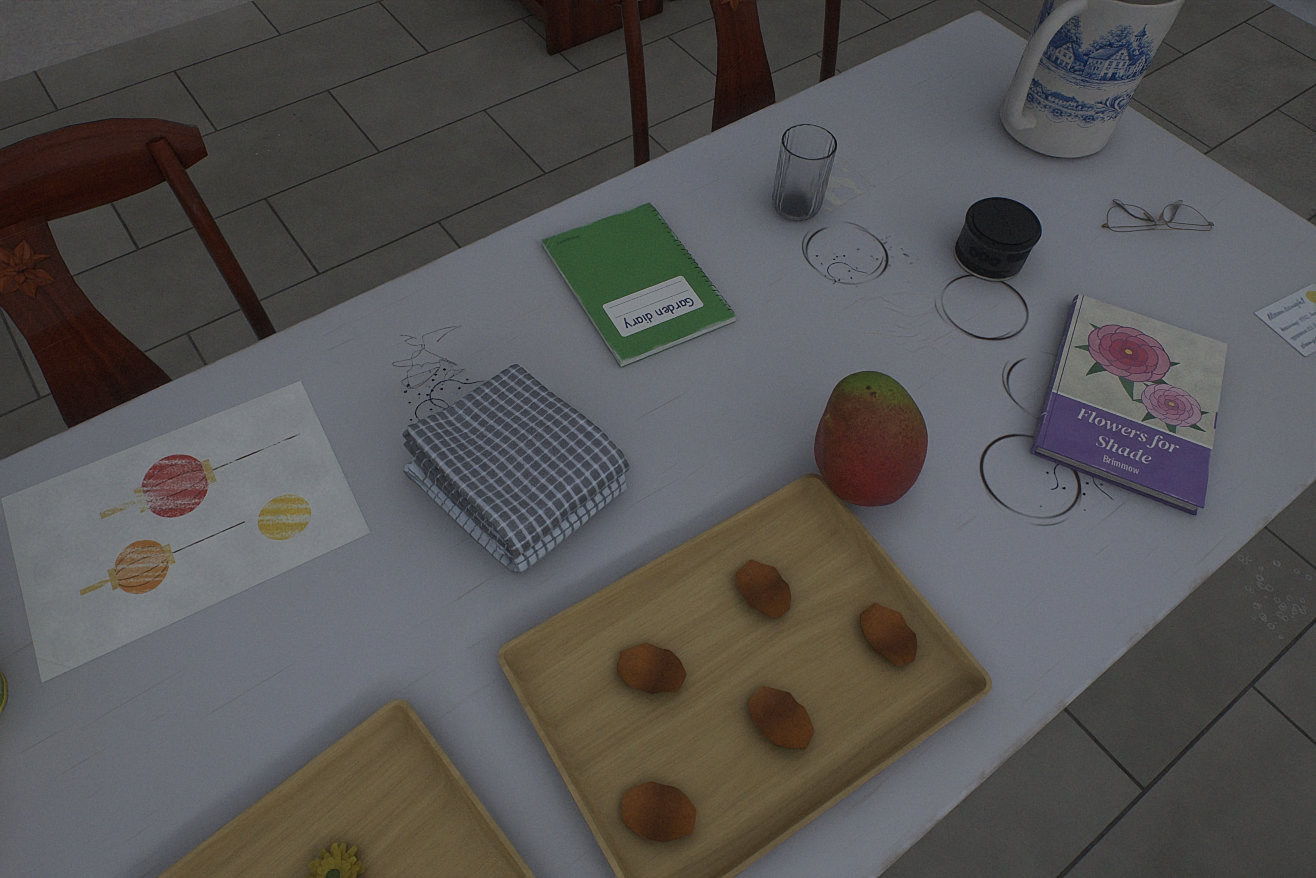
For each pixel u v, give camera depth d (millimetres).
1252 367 1020
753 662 808
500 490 818
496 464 835
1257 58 2602
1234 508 916
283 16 2556
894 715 786
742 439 942
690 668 803
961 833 1411
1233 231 1144
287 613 820
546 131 2316
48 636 800
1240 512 913
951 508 905
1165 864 1396
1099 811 1436
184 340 1900
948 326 1039
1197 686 1556
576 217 1118
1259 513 914
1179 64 2572
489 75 2437
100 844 709
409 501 888
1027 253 1056
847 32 2605
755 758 761
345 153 2243
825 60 1504
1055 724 1511
